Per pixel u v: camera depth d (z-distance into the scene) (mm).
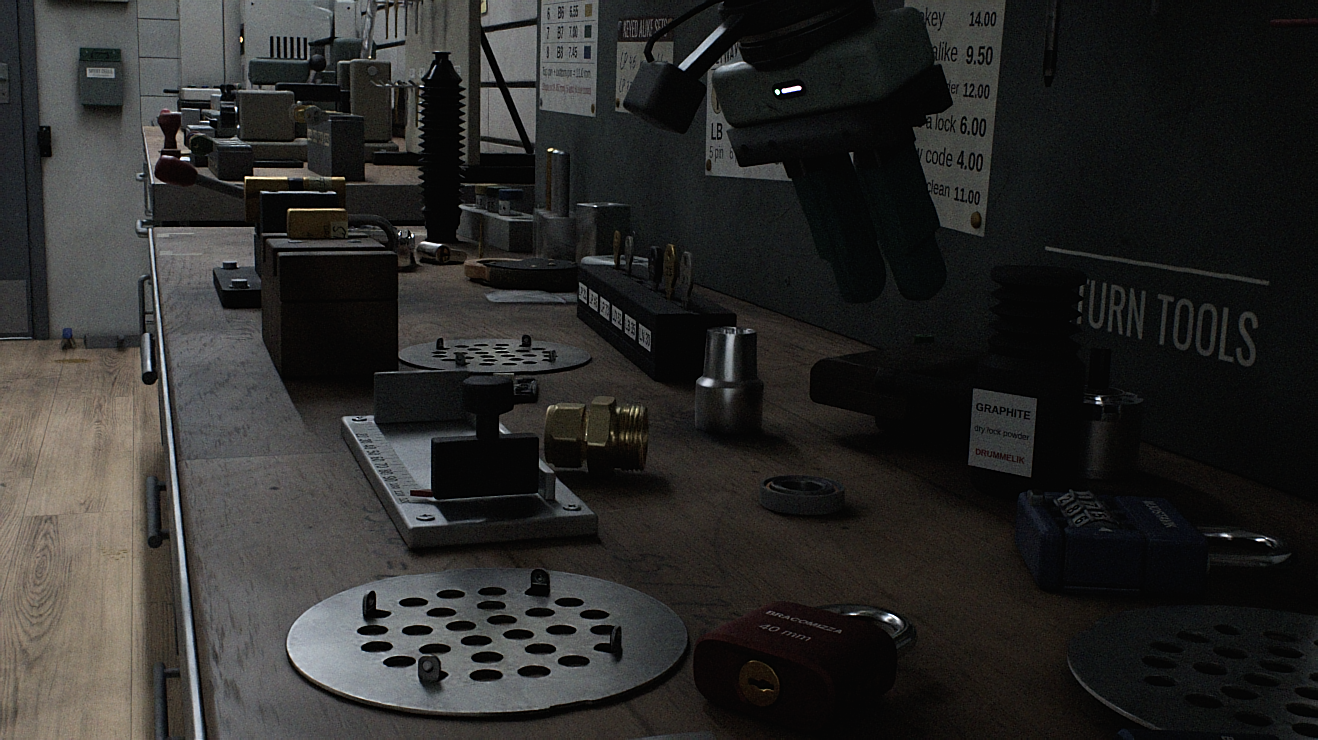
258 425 639
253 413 663
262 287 841
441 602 417
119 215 5809
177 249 1326
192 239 1417
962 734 342
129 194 5807
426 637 390
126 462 3934
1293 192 560
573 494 511
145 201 5353
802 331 941
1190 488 572
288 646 381
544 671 374
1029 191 726
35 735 2272
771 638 349
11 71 5593
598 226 1176
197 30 3623
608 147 1373
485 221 1437
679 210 1198
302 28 3560
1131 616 401
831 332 940
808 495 522
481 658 381
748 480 567
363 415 664
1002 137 747
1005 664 386
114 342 5653
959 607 429
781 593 437
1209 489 571
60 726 2306
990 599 437
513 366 784
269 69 2853
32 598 2876
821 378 643
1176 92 621
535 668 373
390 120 2214
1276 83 566
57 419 4419
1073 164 691
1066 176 696
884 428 653
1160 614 404
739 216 1078
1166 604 436
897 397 613
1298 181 557
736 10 642
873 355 648
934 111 660
